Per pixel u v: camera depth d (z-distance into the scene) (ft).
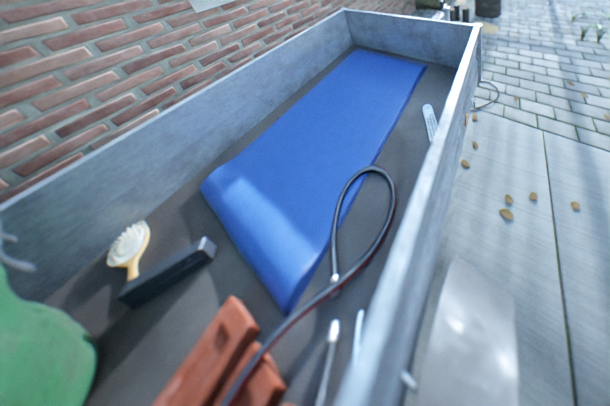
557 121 4.351
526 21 8.326
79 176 1.997
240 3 3.821
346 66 4.529
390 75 4.063
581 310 2.313
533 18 8.469
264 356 1.405
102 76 2.558
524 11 9.151
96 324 1.713
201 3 3.325
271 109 3.621
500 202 3.265
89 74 2.481
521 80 5.521
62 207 1.928
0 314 1.251
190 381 1.343
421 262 1.572
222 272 1.892
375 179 2.426
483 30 8.110
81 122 2.450
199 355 1.415
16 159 2.134
